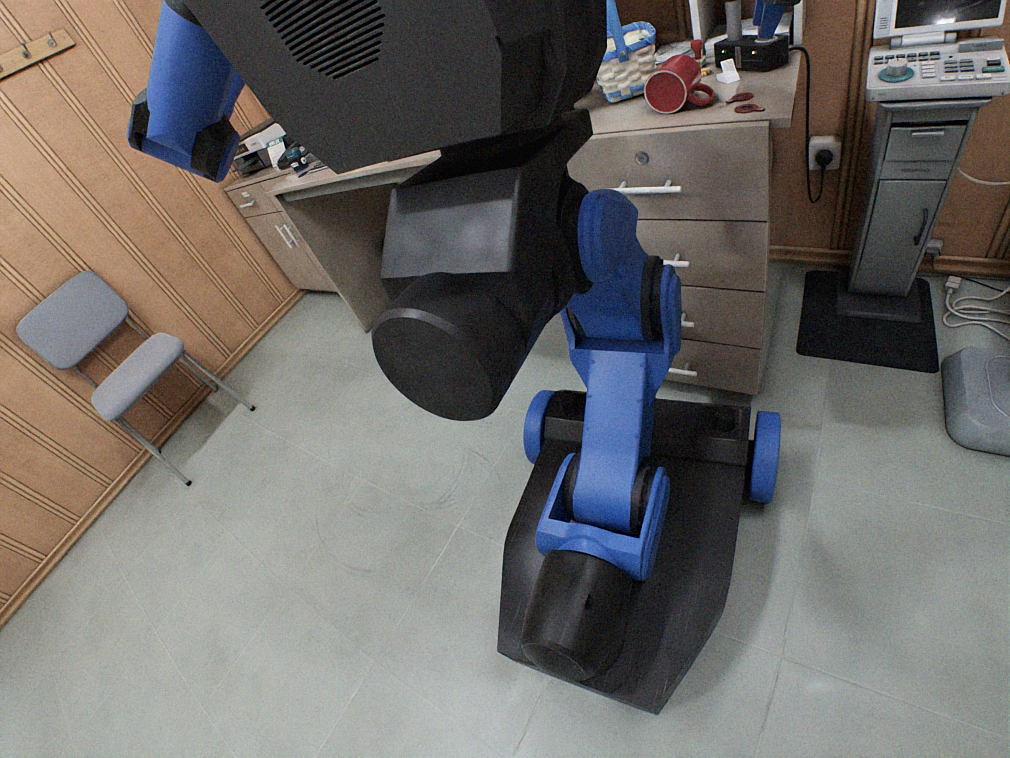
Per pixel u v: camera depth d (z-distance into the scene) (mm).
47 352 1567
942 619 673
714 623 744
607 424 778
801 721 662
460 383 335
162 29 395
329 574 1227
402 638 1028
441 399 360
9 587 1564
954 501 789
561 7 256
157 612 1327
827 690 677
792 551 861
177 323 2058
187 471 1823
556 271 389
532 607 668
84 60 1536
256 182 1941
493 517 1187
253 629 1172
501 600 855
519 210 314
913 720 600
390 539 1245
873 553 793
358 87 267
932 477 837
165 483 1823
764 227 757
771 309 1088
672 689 696
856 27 899
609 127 813
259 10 237
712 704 731
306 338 2234
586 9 296
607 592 648
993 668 597
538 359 1544
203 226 2084
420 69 244
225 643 1166
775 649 754
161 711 1068
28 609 1560
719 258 854
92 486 1816
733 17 788
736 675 749
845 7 882
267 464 1662
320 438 1657
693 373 1081
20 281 1510
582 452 798
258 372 2182
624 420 763
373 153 312
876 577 763
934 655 645
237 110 2103
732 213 771
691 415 968
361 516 1337
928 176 839
